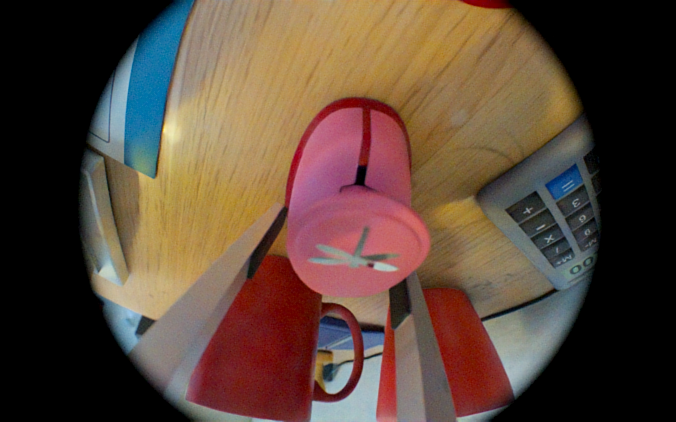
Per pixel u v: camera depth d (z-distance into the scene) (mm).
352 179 75
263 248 77
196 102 90
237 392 104
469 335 153
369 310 233
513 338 226
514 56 72
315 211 53
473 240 146
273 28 71
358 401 383
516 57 72
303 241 60
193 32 71
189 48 75
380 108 84
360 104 84
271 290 147
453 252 156
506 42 69
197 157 109
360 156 73
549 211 104
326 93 87
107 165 114
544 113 85
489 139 96
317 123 88
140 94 85
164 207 136
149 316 322
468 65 76
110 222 141
